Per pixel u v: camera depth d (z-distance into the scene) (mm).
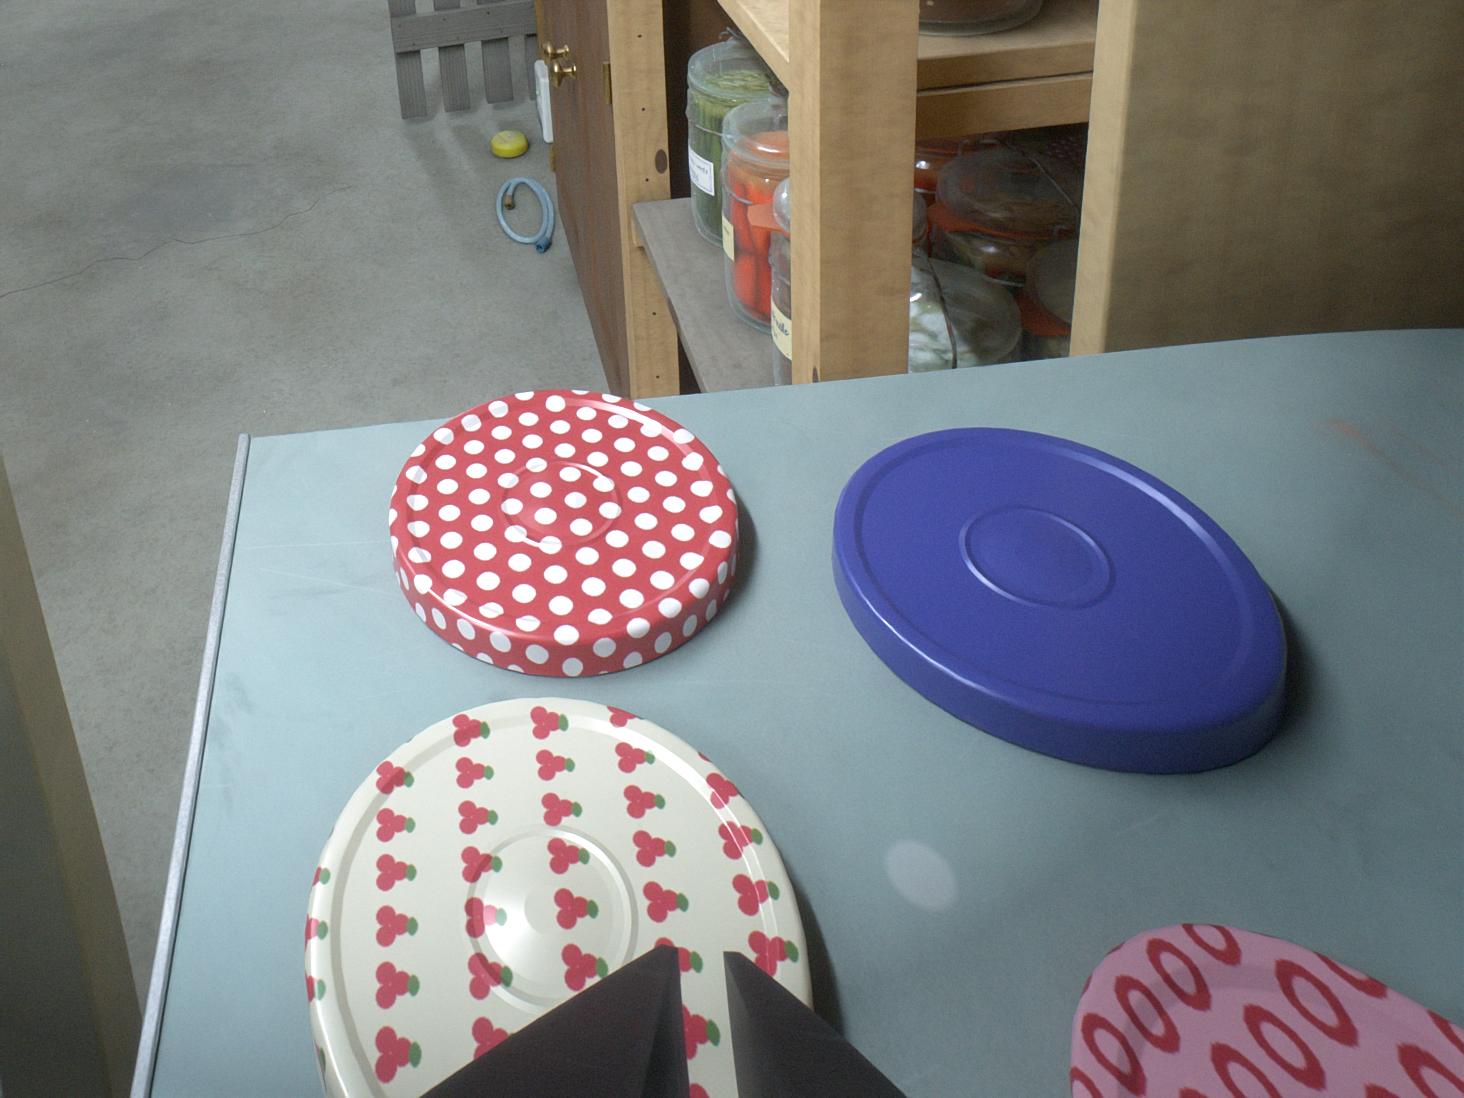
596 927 207
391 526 298
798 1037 96
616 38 1151
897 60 559
